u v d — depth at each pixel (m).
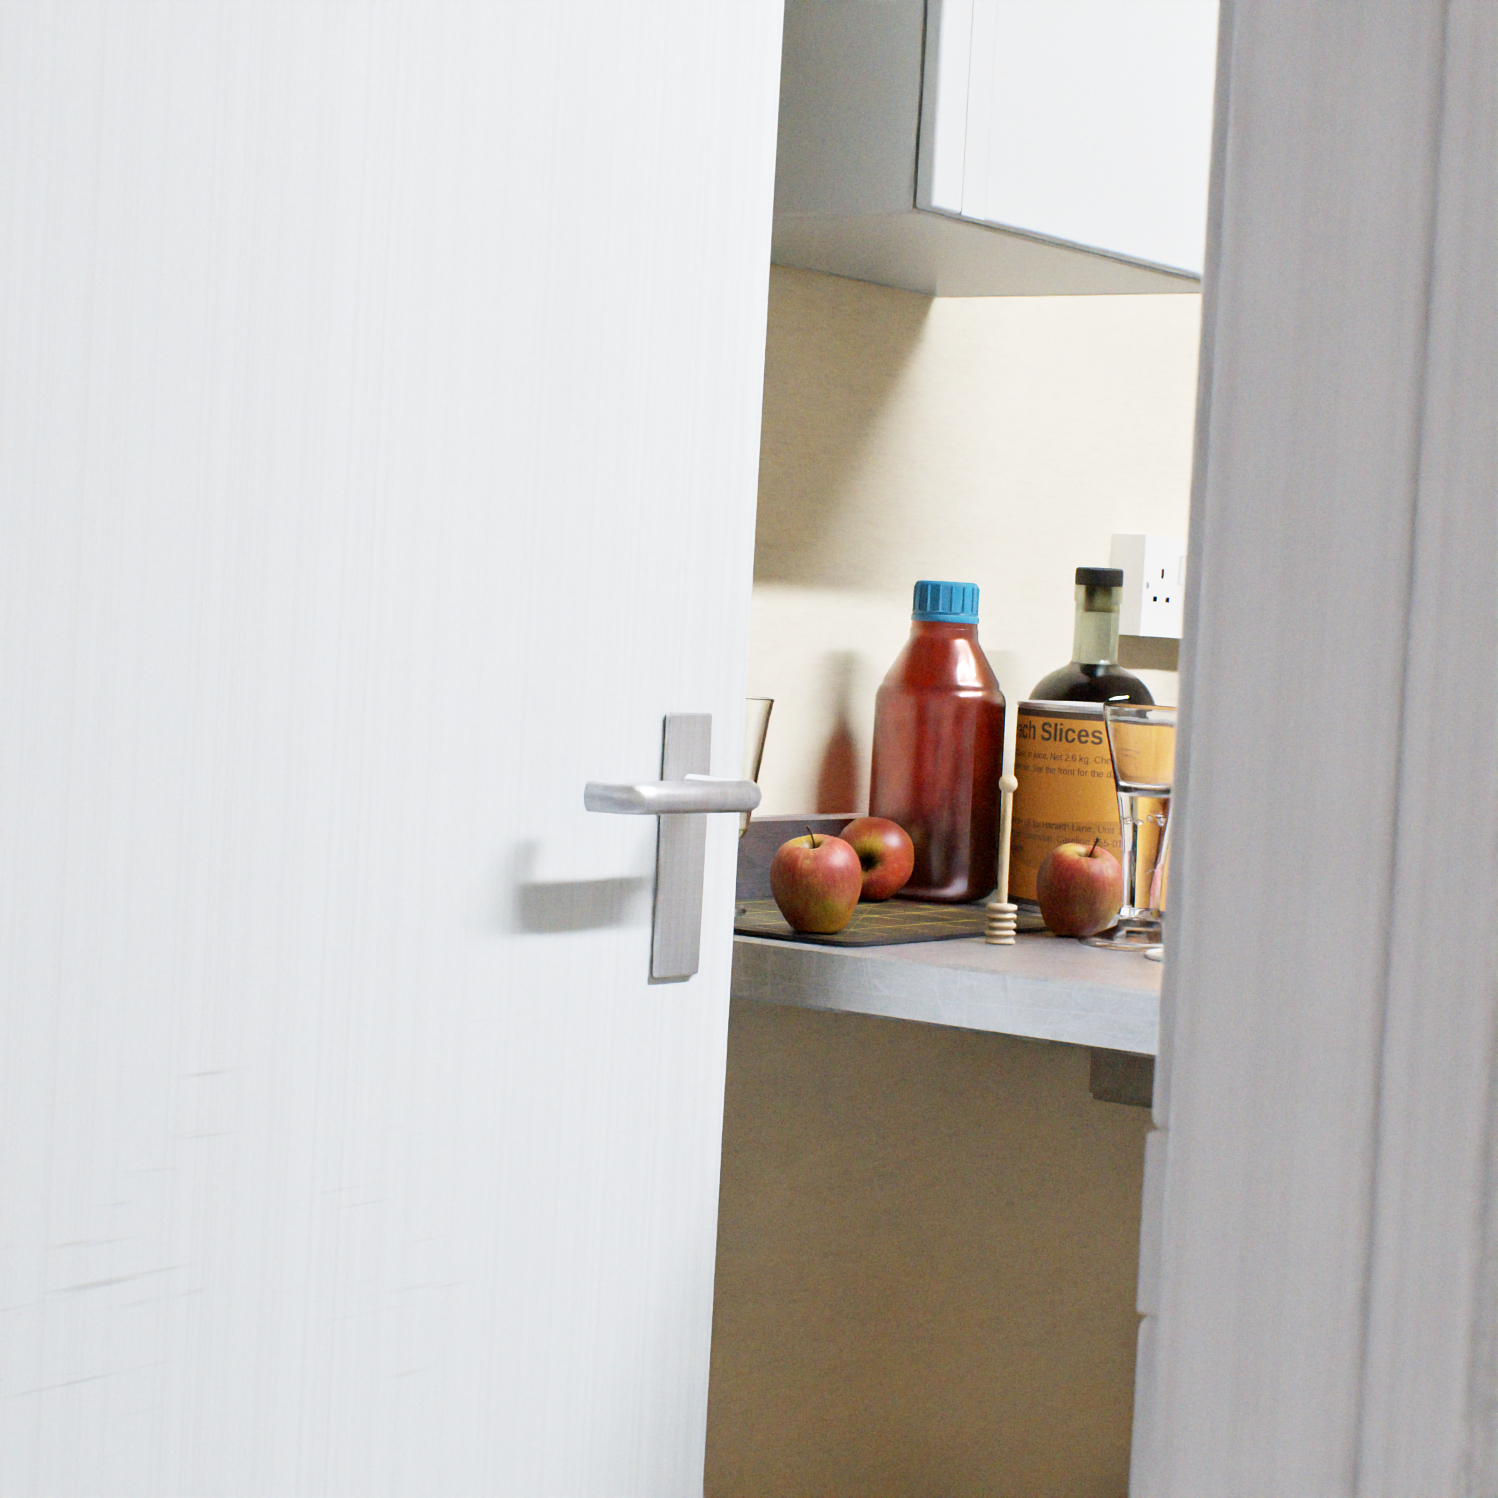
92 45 1.479
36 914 1.487
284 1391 1.642
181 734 1.554
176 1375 1.579
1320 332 0.521
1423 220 0.510
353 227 1.627
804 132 2.035
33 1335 1.502
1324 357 0.520
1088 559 2.718
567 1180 1.819
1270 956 0.526
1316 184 0.521
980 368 2.560
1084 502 2.706
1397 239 0.513
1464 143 0.500
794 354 2.353
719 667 1.904
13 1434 1.496
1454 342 0.501
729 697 1.914
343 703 1.644
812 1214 2.446
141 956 1.542
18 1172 1.488
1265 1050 0.526
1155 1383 0.540
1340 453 0.518
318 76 1.599
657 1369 1.900
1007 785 2.077
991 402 2.577
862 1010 1.982
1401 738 0.512
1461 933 0.500
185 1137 1.574
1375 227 0.515
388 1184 1.696
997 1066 2.652
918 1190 2.566
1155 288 2.341
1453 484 0.501
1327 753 0.520
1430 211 0.509
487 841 1.743
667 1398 1.910
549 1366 1.817
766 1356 2.409
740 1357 2.382
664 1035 1.884
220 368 1.558
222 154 1.550
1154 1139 0.558
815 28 2.030
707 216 1.865
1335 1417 0.518
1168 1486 0.537
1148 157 2.190
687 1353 1.923
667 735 1.862
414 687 1.687
